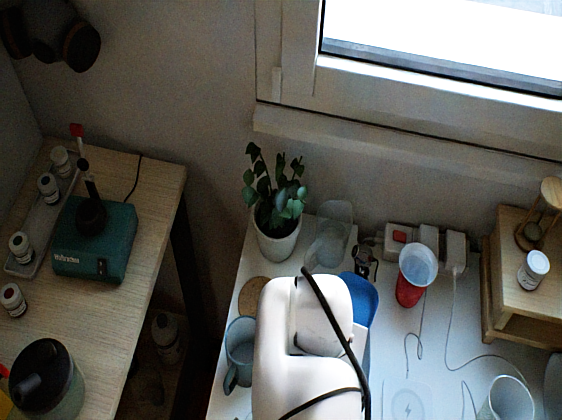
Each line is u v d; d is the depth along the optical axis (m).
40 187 1.047
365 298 1.107
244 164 1.163
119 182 1.124
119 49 1.010
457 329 1.093
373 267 1.155
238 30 0.922
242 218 1.305
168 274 1.583
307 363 0.576
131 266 1.029
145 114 1.120
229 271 1.495
